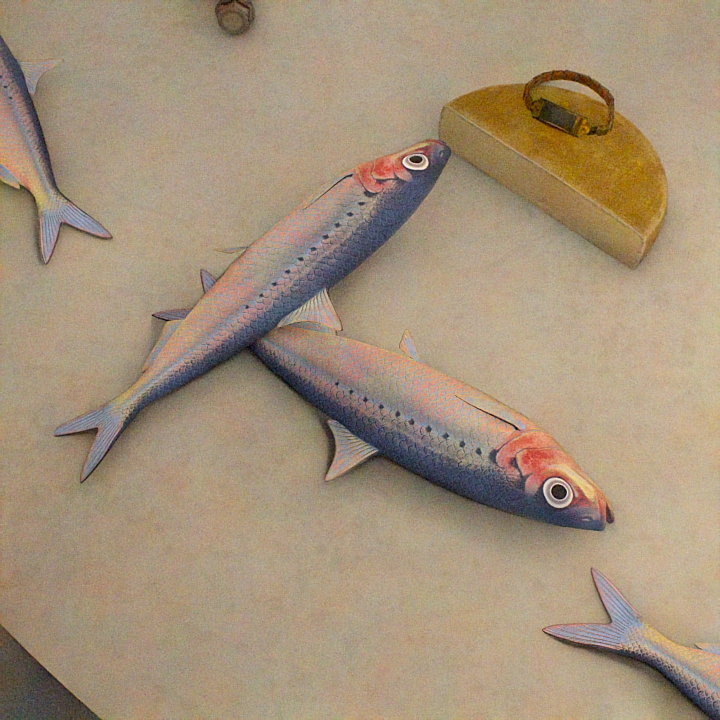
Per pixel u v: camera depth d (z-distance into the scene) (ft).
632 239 1.812
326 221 1.722
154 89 2.120
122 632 1.470
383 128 2.056
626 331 1.784
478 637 1.484
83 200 1.951
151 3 2.273
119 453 1.648
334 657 1.464
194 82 2.131
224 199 1.952
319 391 1.649
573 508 1.480
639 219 1.809
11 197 1.956
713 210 1.935
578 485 1.491
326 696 1.431
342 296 1.826
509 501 1.504
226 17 2.158
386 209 1.731
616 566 1.545
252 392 1.715
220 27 2.227
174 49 2.188
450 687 1.442
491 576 1.536
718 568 1.542
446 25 2.225
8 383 1.720
